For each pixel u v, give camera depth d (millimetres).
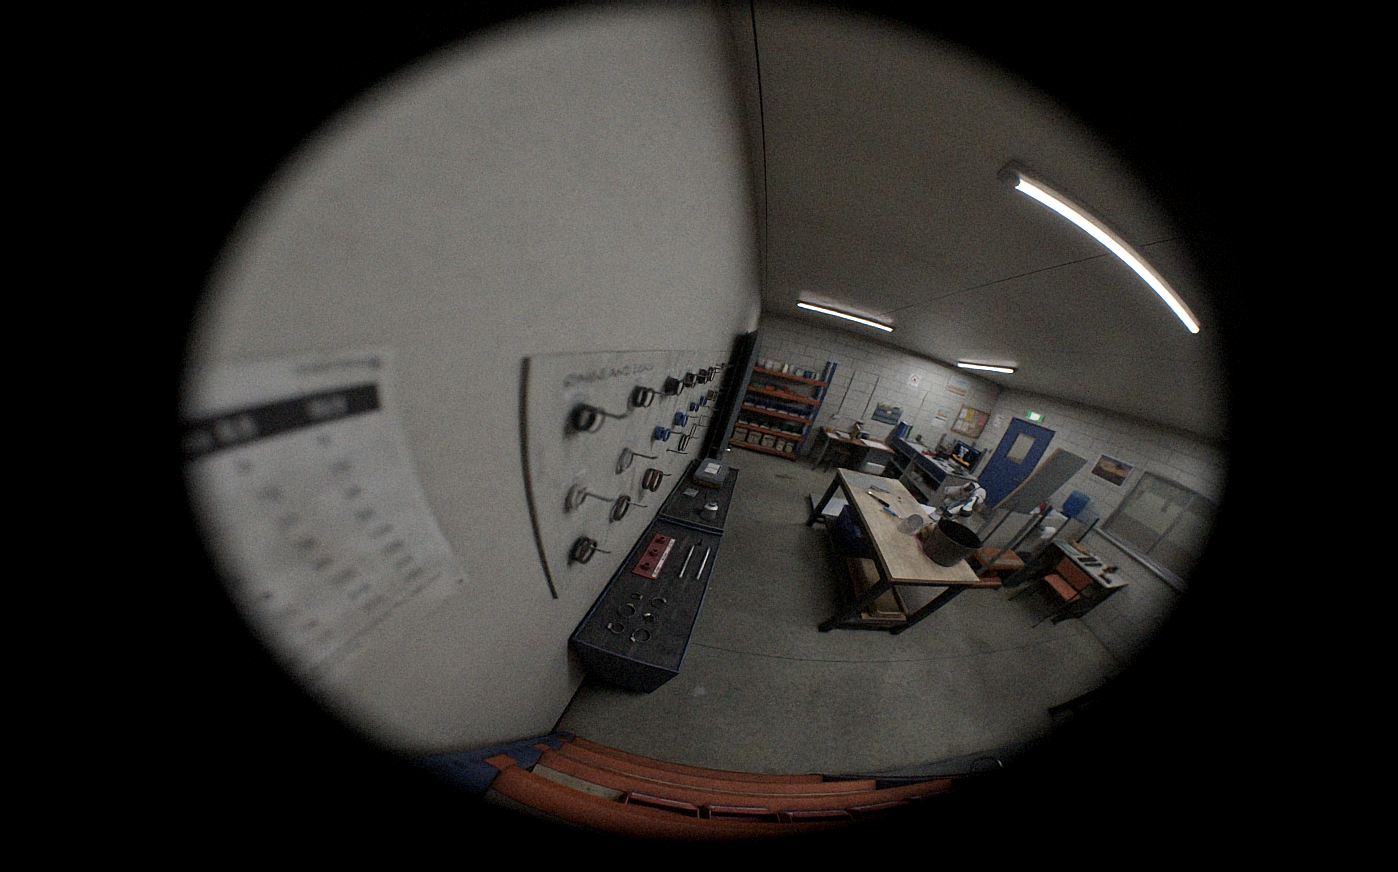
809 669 973
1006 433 3191
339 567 69
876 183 529
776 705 731
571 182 161
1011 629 980
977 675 675
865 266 1289
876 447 3781
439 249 103
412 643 106
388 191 52
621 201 237
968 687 608
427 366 135
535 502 296
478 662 184
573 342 295
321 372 64
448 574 166
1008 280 723
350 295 67
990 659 768
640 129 172
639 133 176
